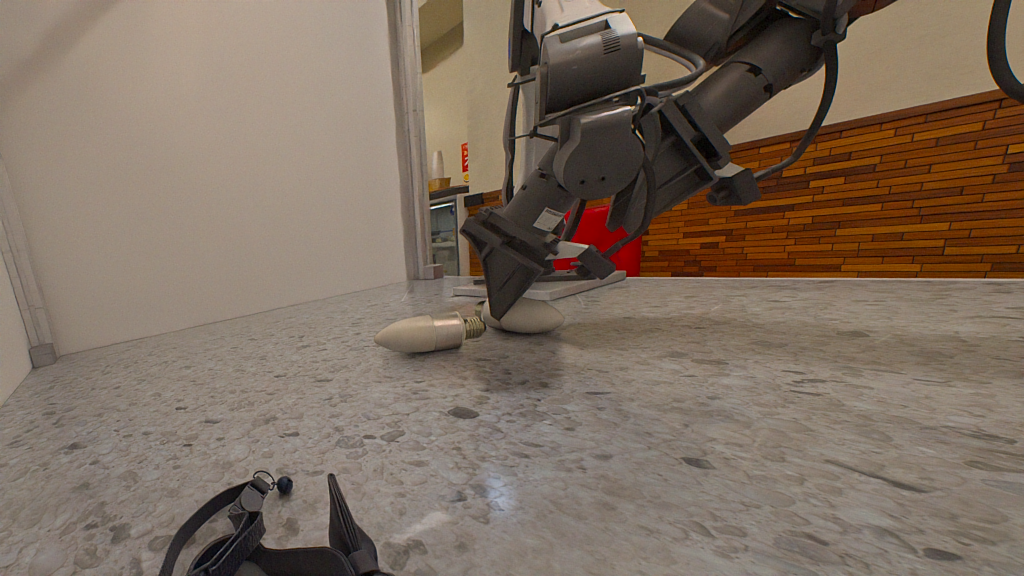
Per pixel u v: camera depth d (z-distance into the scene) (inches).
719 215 61.37
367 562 5.78
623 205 18.61
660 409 10.81
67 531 9.60
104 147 31.64
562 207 17.02
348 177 40.39
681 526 7.01
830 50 14.27
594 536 7.08
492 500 8.38
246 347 25.49
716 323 16.56
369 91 39.72
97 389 21.33
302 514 8.88
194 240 35.53
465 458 9.99
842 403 9.79
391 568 7.09
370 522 8.30
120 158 32.21
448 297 31.48
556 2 17.27
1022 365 10.19
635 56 14.00
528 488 8.57
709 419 10.00
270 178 37.28
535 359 15.77
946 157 43.93
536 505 8.04
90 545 8.97
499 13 69.98
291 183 38.15
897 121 46.13
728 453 8.67
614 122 13.19
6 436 16.54
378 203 42.26
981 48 41.12
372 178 41.48
